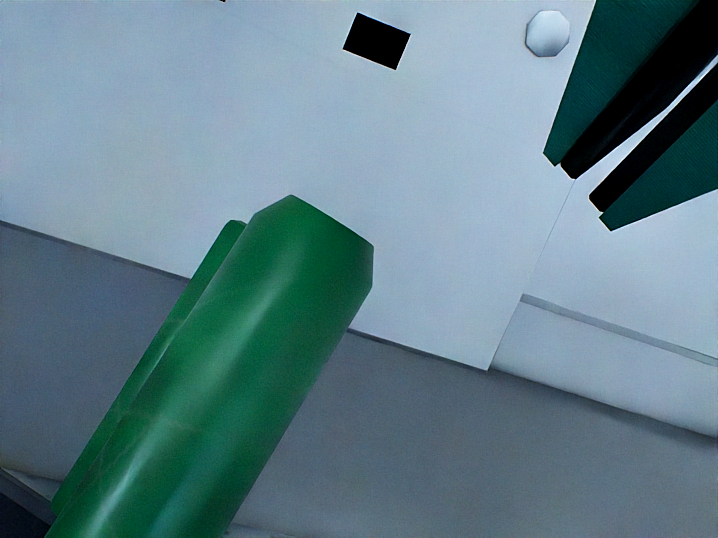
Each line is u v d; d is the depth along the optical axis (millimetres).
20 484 131
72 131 160
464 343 183
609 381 202
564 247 193
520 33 171
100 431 121
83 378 228
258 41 162
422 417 248
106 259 222
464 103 172
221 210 168
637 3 97
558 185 179
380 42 174
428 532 257
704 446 267
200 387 113
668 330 202
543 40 171
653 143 108
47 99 158
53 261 220
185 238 168
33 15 154
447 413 249
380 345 241
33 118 158
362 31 173
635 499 267
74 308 224
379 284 177
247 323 113
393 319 179
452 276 179
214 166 166
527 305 194
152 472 112
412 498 253
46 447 230
